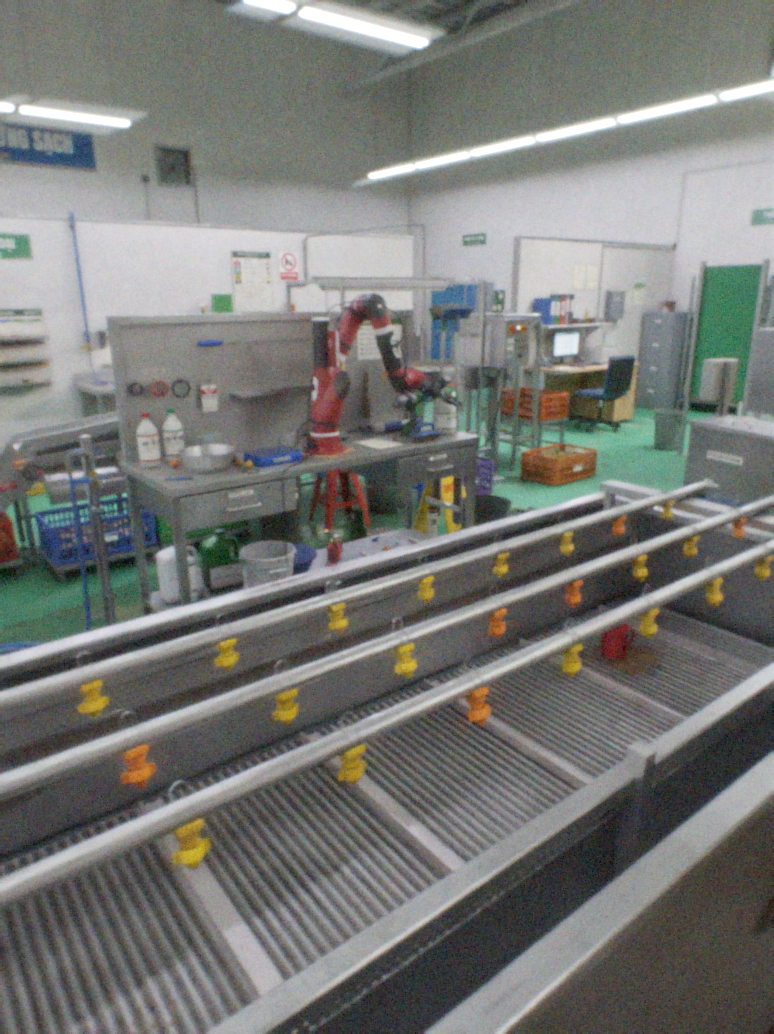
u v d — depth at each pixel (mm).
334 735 1014
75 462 4572
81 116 7993
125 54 10433
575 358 8984
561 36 10715
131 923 1298
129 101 10613
